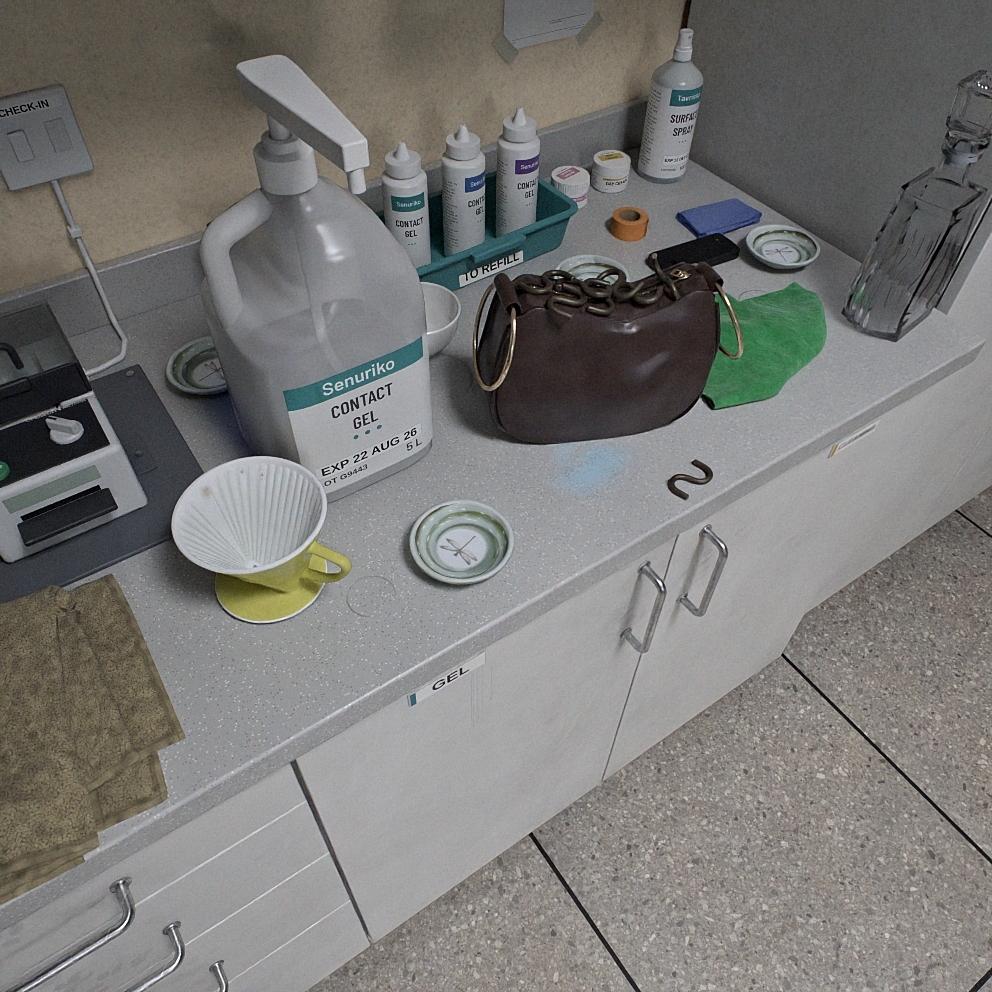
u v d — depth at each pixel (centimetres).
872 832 148.5
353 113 99.8
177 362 90.6
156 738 63.2
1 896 56.0
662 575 94.5
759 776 154.9
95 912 69.2
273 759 64.4
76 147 83.7
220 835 73.2
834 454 100.9
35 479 69.5
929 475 152.1
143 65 83.3
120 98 84.1
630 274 106.1
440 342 90.2
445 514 77.4
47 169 83.5
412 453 81.0
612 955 134.8
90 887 66.0
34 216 86.7
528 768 113.5
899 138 99.1
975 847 147.1
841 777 155.0
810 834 148.0
